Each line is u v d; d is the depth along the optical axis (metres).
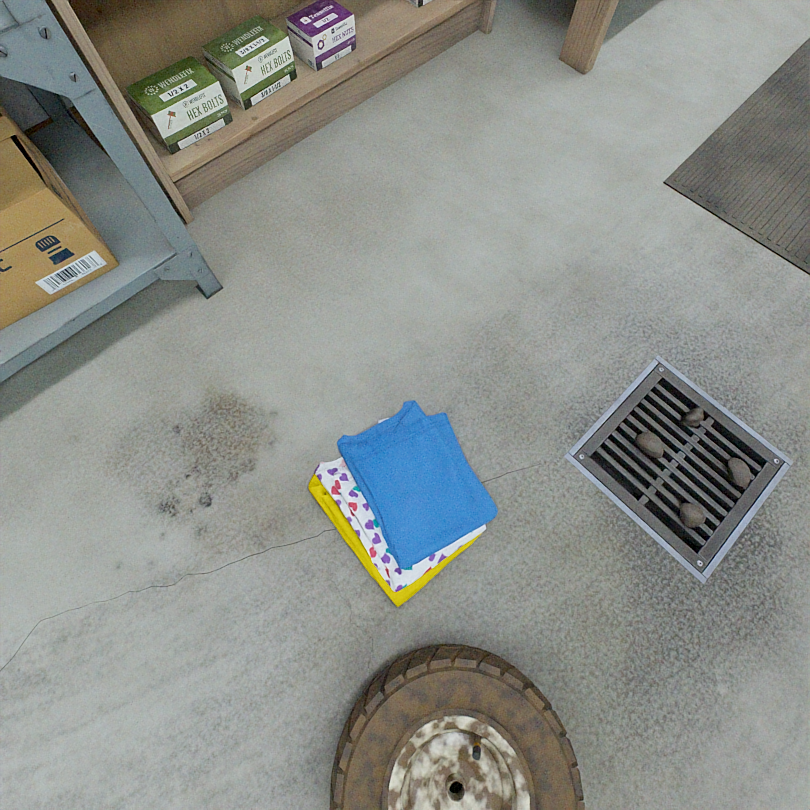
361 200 1.030
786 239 1.004
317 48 0.970
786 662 0.703
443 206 1.028
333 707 0.672
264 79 0.945
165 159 0.906
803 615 0.728
